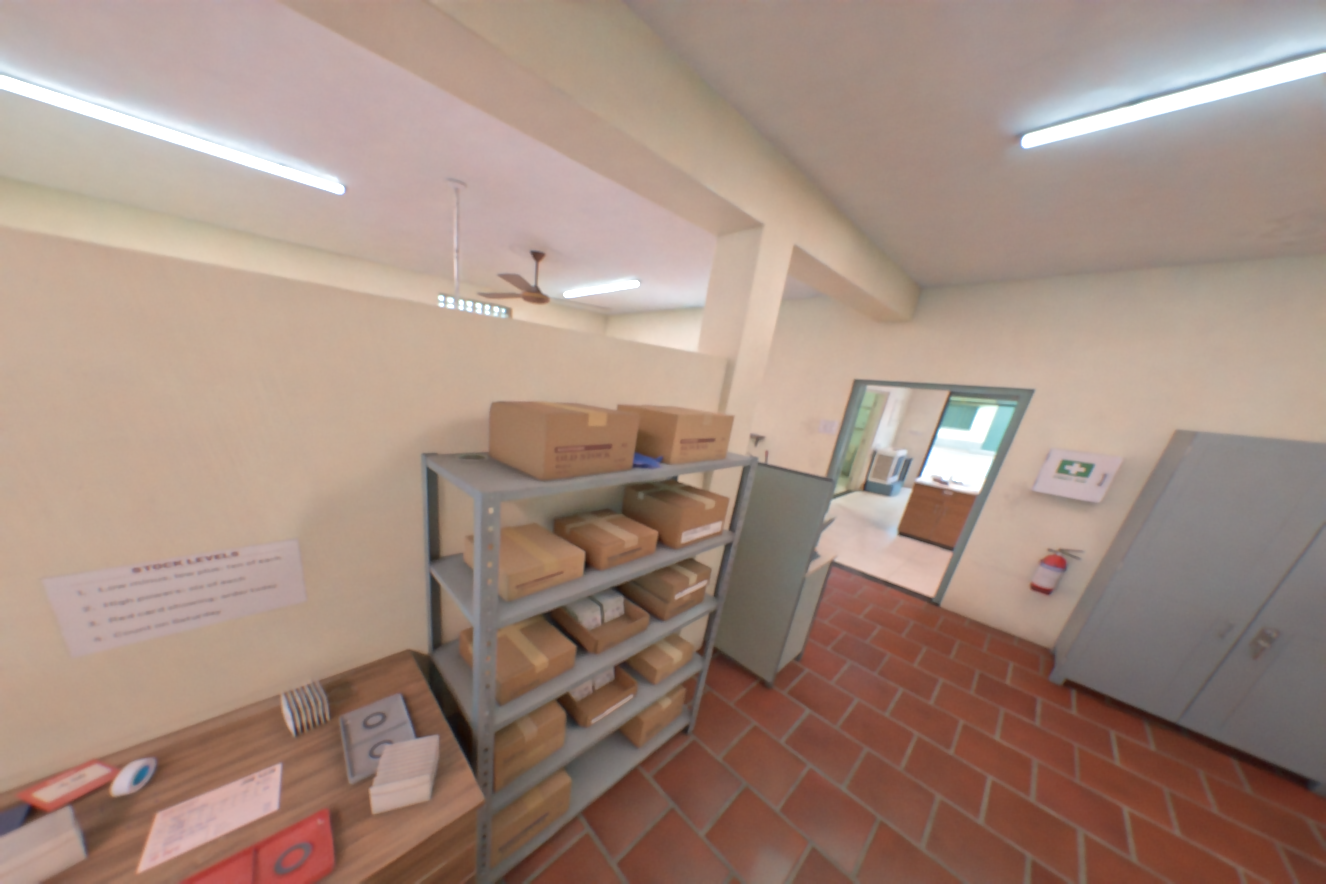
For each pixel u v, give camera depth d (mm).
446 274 3784
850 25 891
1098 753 1782
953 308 2705
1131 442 2212
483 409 1010
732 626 2099
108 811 649
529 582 898
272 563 813
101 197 2497
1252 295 1895
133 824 635
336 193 2096
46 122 1638
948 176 1436
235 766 736
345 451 839
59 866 568
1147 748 1834
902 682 2121
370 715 855
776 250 1547
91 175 2156
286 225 2722
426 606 1076
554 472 824
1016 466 2566
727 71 1052
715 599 1514
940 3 824
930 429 6719
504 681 932
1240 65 901
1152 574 1901
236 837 630
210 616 773
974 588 2797
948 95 1064
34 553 609
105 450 624
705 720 1766
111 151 1847
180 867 588
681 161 1123
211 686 812
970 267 2329
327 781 725
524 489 749
